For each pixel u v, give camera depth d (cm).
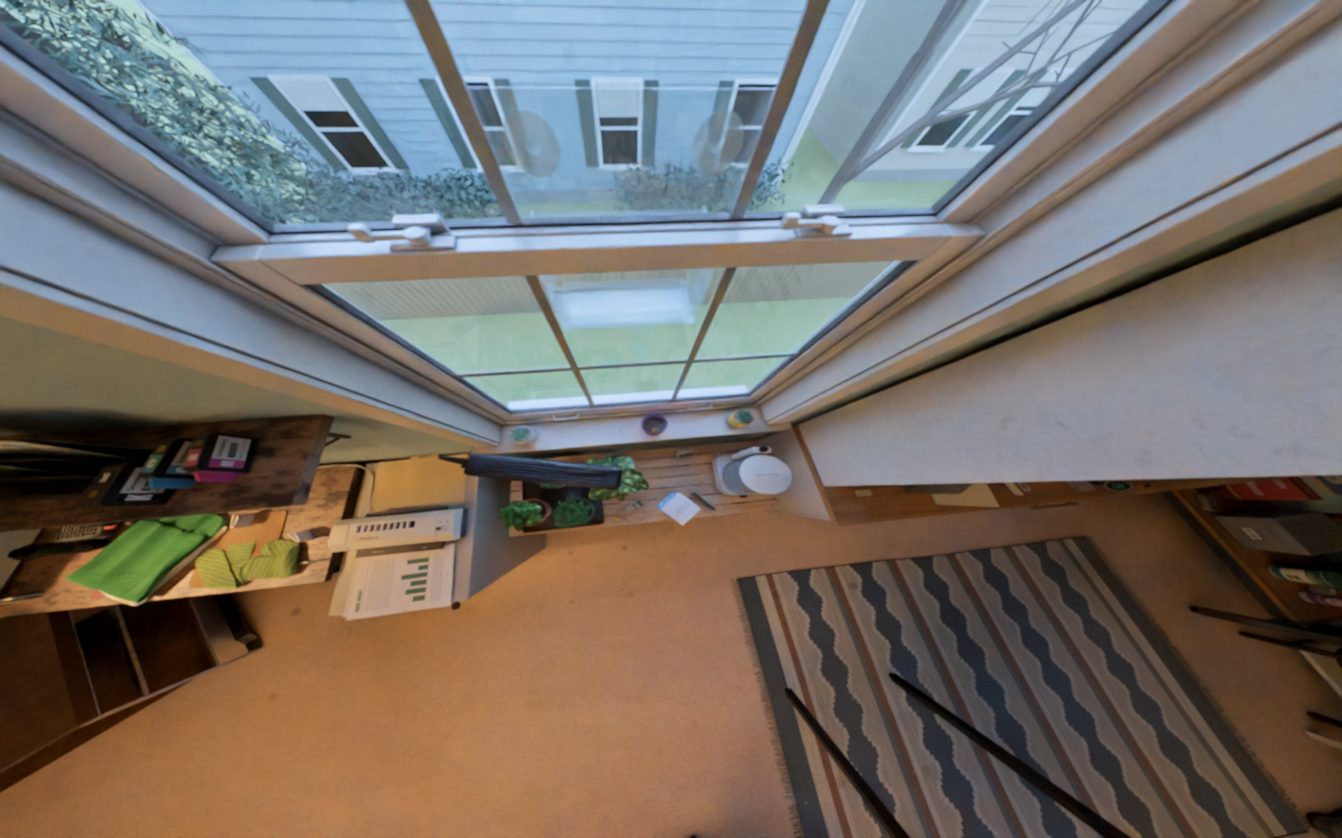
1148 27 19.1
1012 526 156.5
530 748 114.0
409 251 27.2
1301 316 23.2
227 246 26.7
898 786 112.3
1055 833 108.3
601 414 87.4
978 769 115.1
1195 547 154.8
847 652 130.0
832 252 31.8
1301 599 126.7
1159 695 127.0
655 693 122.3
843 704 122.3
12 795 104.6
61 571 74.4
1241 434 26.1
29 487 40.9
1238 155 19.6
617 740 115.7
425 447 81.5
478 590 81.6
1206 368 27.3
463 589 77.1
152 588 71.7
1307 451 23.7
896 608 138.0
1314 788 116.1
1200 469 28.3
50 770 107.5
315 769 109.7
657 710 120.0
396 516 78.4
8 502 40.5
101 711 103.4
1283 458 24.6
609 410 84.7
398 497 86.4
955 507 82.9
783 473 79.0
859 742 117.4
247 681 119.8
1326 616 124.2
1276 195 20.3
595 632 130.7
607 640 129.5
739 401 88.1
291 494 42.2
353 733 114.2
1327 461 23.1
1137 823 110.1
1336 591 128.6
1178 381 28.7
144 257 23.5
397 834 103.5
